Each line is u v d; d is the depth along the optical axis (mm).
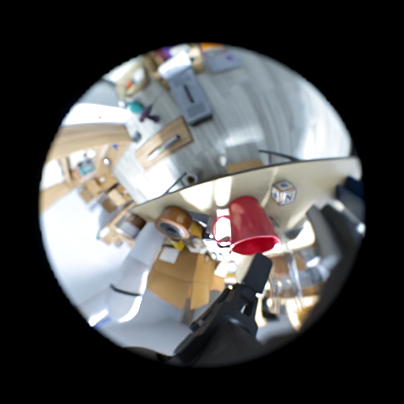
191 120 417
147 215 278
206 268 379
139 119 385
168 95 368
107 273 790
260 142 536
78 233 555
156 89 315
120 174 1014
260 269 56
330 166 58
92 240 753
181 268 308
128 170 947
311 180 94
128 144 671
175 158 777
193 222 223
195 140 638
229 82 261
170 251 407
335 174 59
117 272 968
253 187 140
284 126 375
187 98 311
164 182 1002
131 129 572
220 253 382
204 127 552
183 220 191
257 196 151
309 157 433
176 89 265
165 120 529
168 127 553
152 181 1020
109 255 959
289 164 96
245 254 131
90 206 818
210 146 655
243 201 143
